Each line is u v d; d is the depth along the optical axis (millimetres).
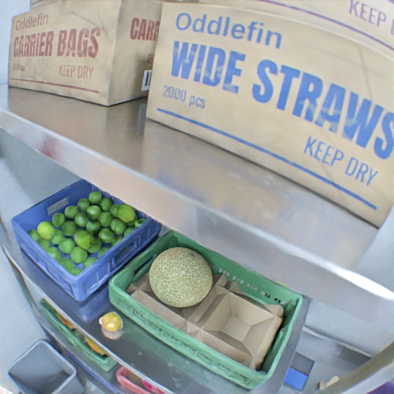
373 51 142
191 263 543
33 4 340
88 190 865
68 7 282
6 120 296
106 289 615
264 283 621
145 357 483
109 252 592
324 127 198
